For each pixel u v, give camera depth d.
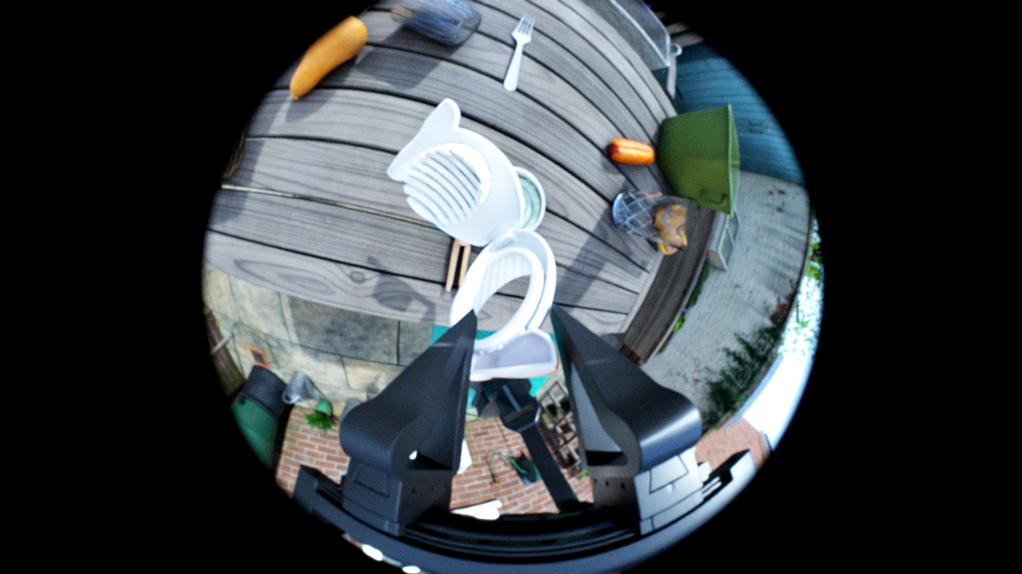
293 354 0.683
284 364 0.651
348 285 0.190
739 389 0.811
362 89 0.097
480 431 1.678
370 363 0.991
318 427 0.705
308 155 0.101
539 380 0.595
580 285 0.358
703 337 1.432
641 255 0.414
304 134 0.084
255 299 0.440
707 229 1.126
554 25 0.108
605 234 0.329
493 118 0.176
